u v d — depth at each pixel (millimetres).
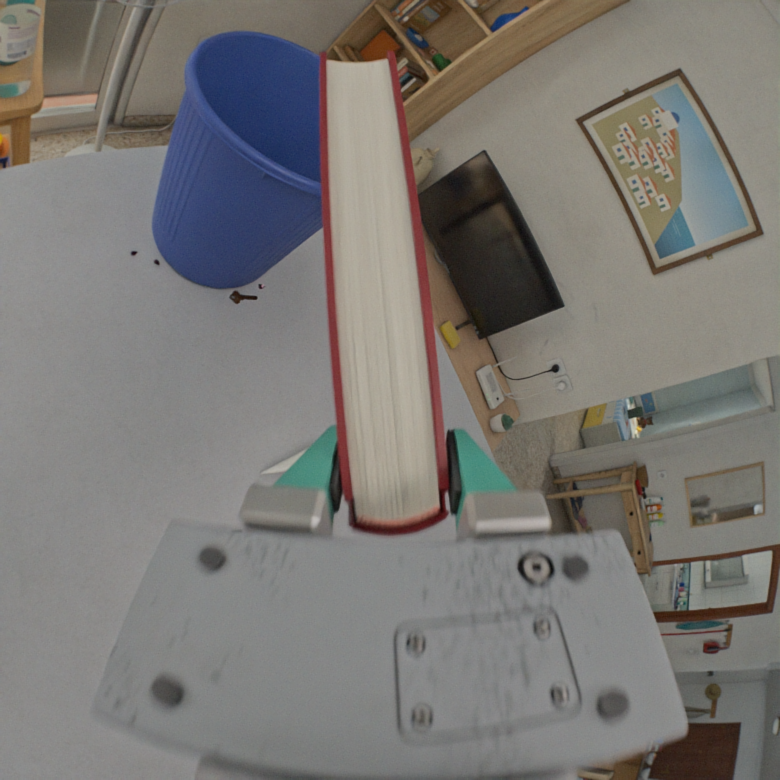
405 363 110
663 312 1253
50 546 304
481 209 1392
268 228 408
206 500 473
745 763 1734
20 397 318
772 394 1757
